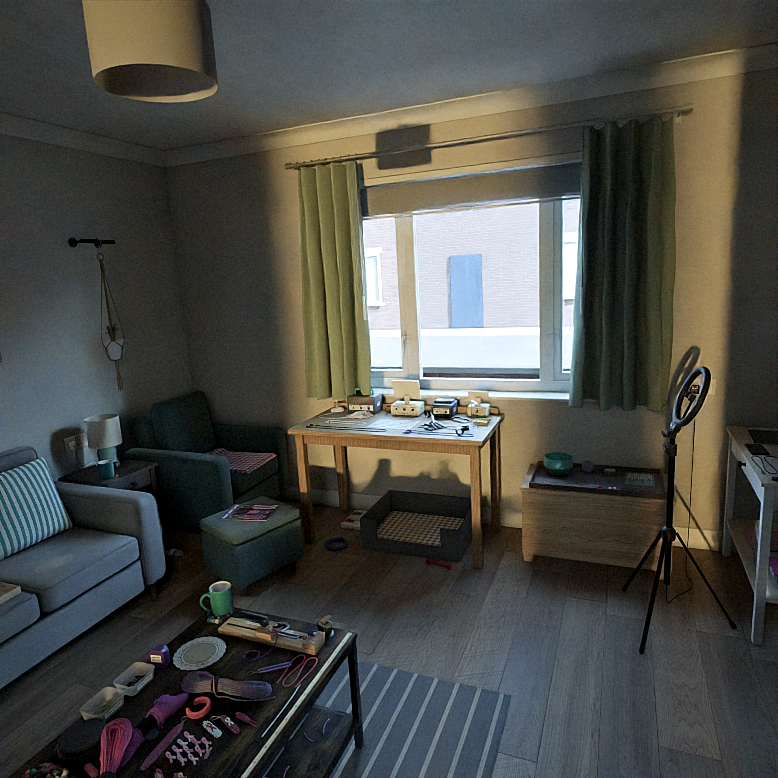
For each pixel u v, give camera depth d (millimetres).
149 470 3506
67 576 2482
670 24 2356
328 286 3659
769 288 2894
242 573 2975
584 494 3013
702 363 3077
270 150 3798
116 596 2746
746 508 3137
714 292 2989
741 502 3140
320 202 3555
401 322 3845
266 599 2999
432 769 1910
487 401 3576
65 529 2919
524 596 2889
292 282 3935
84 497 2980
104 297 3686
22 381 3193
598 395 3271
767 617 2612
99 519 2948
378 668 2416
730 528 3016
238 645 1912
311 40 2309
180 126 3440
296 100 3070
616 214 3064
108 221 3703
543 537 3159
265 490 3929
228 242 4068
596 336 3234
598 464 3393
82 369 3547
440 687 2285
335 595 2998
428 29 2269
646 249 3022
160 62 1325
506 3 2084
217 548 3059
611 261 3015
